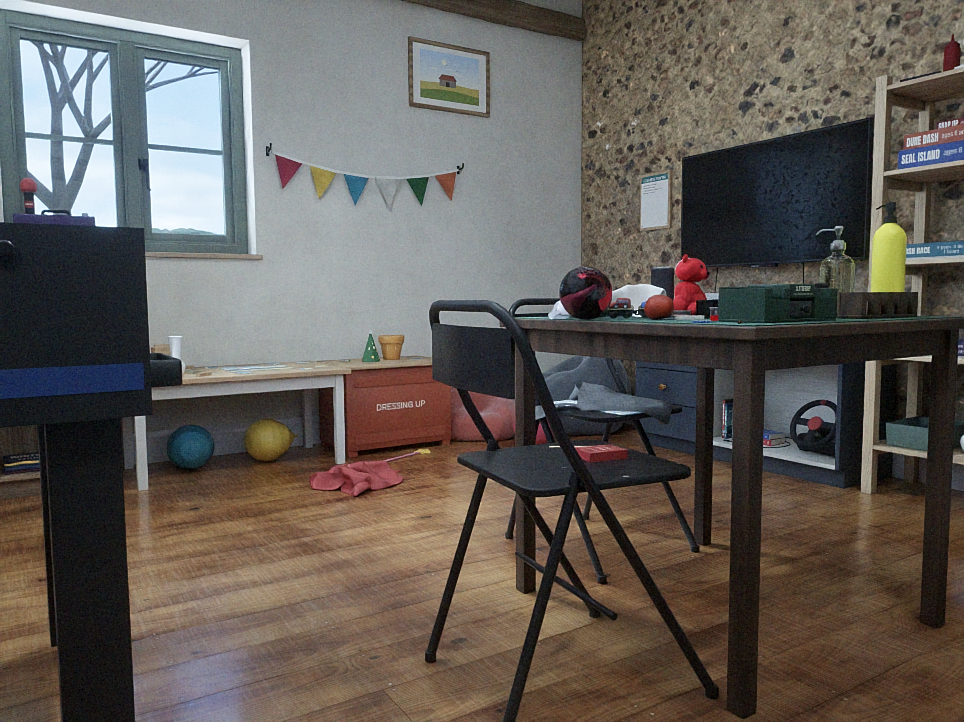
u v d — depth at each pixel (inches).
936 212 119.46
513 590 78.66
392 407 149.01
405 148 166.27
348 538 96.14
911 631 68.33
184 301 143.59
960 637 67.06
